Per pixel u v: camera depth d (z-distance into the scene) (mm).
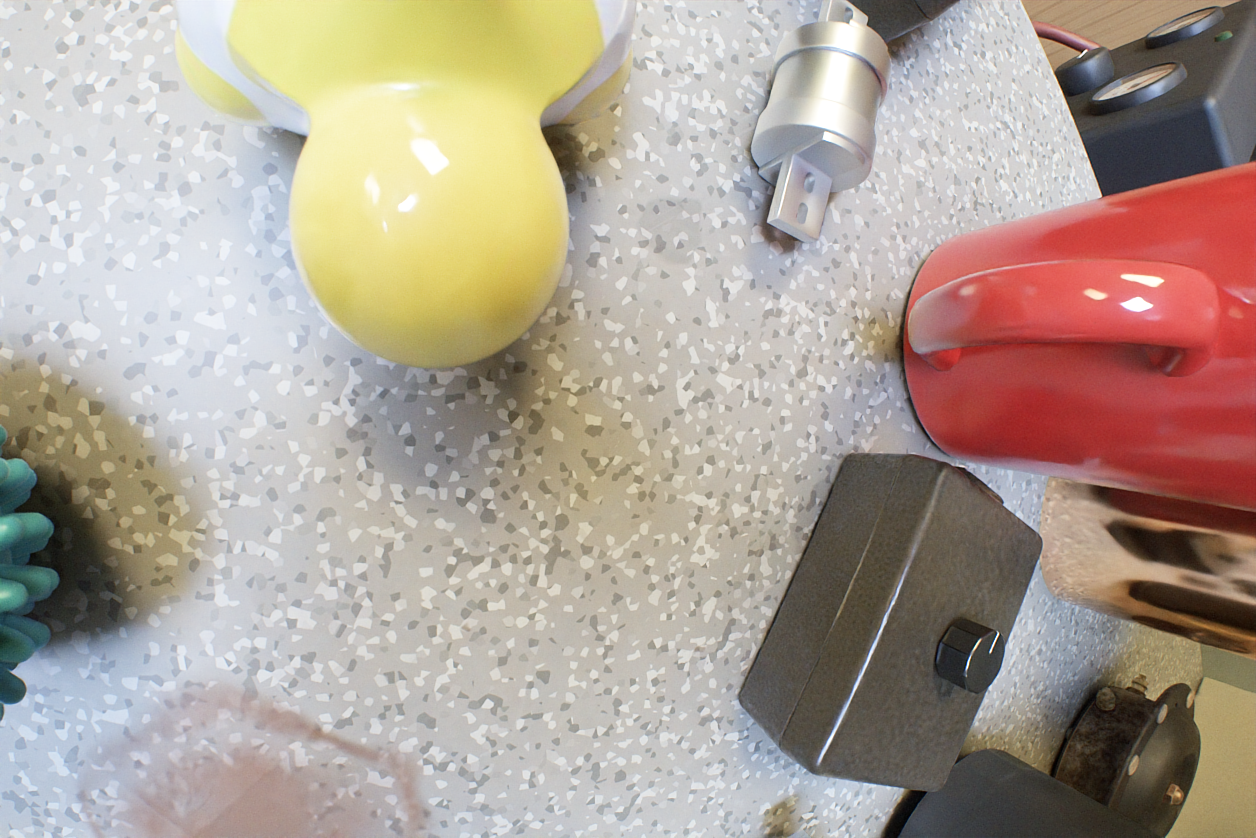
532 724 122
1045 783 157
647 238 126
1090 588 184
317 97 60
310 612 102
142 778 89
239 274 94
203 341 92
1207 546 143
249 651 98
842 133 112
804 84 115
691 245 131
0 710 53
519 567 119
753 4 134
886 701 119
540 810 124
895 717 121
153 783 90
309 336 100
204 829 93
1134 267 77
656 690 135
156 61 83
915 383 155
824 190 125
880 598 119
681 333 131
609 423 125
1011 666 200
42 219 78
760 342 140
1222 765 271
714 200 133
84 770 84
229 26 54
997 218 178
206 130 89
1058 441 122
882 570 122
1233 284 80
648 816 137
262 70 57
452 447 112
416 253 60
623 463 127
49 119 76
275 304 97
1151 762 192
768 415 143
